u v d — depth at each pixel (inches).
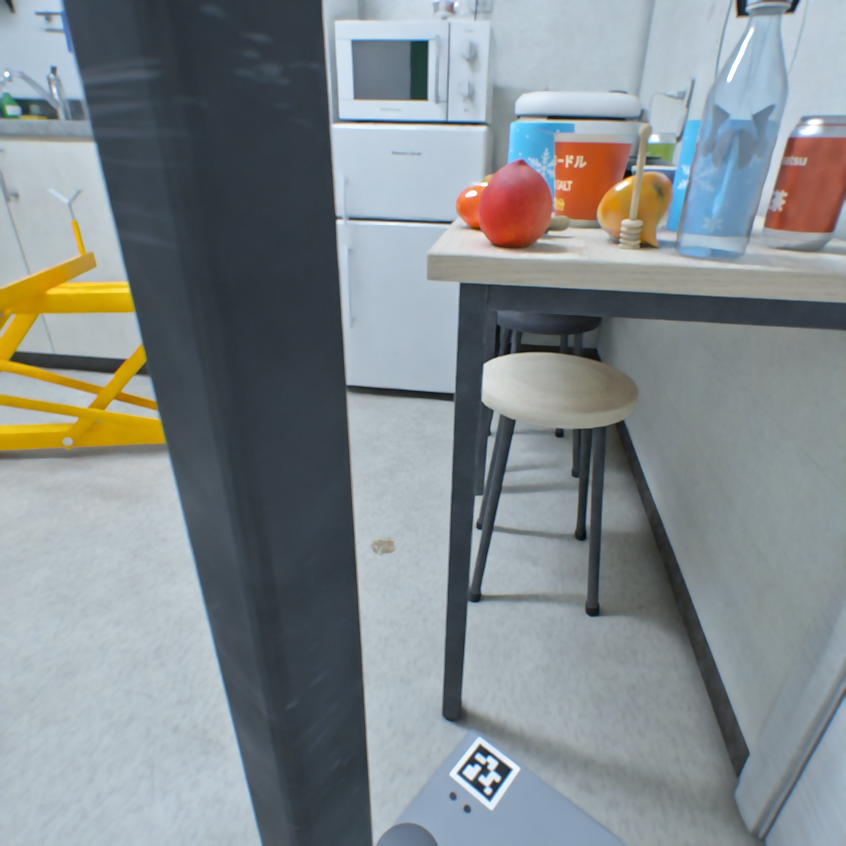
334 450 5.72
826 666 23.29
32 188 69.37
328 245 4.84
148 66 3.53
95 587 43.15
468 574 28.21
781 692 27.39
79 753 31.51
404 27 59.48
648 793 30.21
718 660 34.86
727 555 34.82
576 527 49.33
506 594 43.43
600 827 22.98
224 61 3.69
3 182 67.87
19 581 43.55
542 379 38.35
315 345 5.08
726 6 43.13
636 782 30.73
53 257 73.29
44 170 68.11
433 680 36.31
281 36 3.94
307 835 7.78
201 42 3.55
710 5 47.01
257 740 7.20
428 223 65.33
